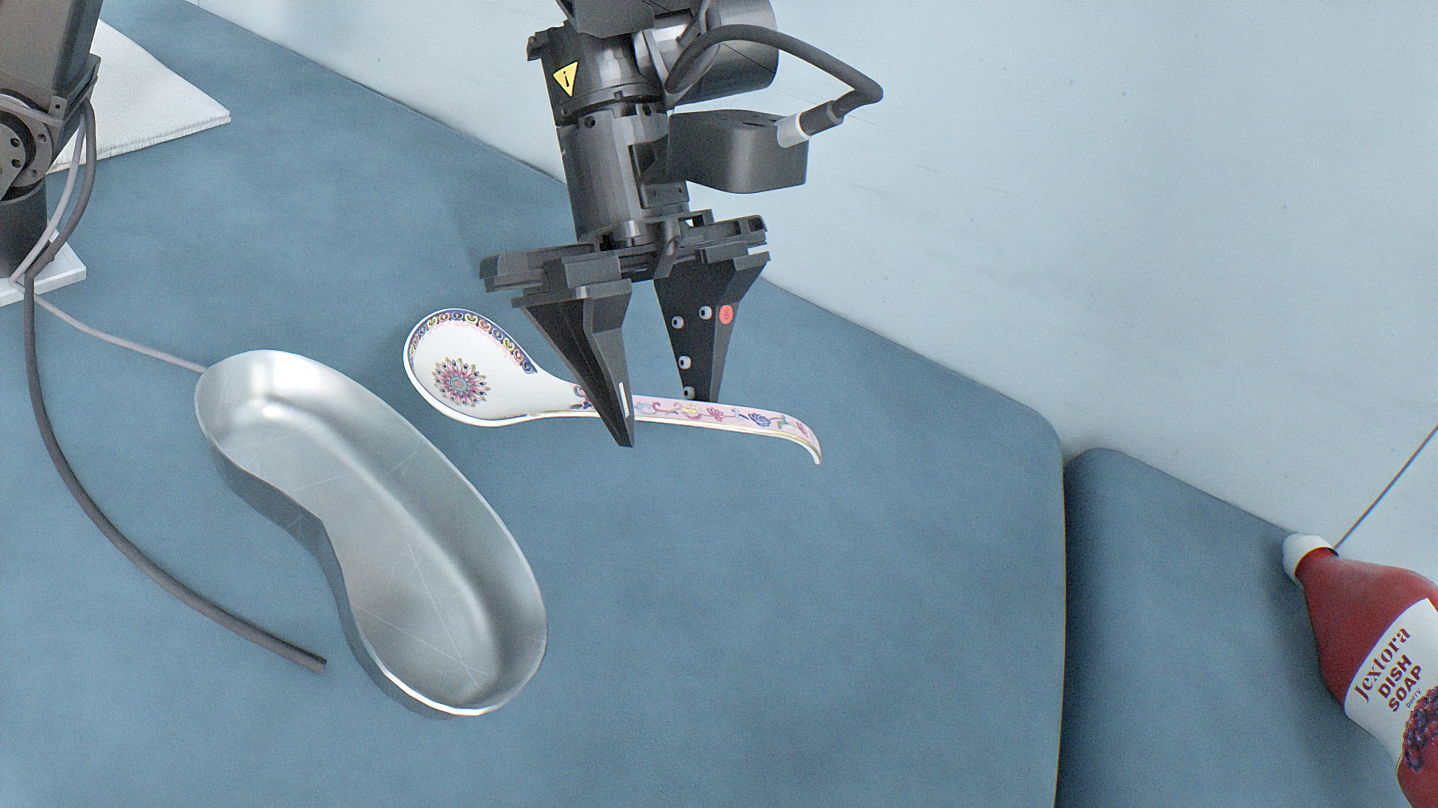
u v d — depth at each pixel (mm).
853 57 443
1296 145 214
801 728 197
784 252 495
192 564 297
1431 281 141
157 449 358
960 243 389
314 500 331
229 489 337
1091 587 216
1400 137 162
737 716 209
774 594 258
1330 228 195
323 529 281
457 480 304
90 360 414
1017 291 357
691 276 323
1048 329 339
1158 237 282
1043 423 313
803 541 281
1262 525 191
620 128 325
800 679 217
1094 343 313
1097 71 313
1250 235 235
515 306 330
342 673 249
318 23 863
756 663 228
